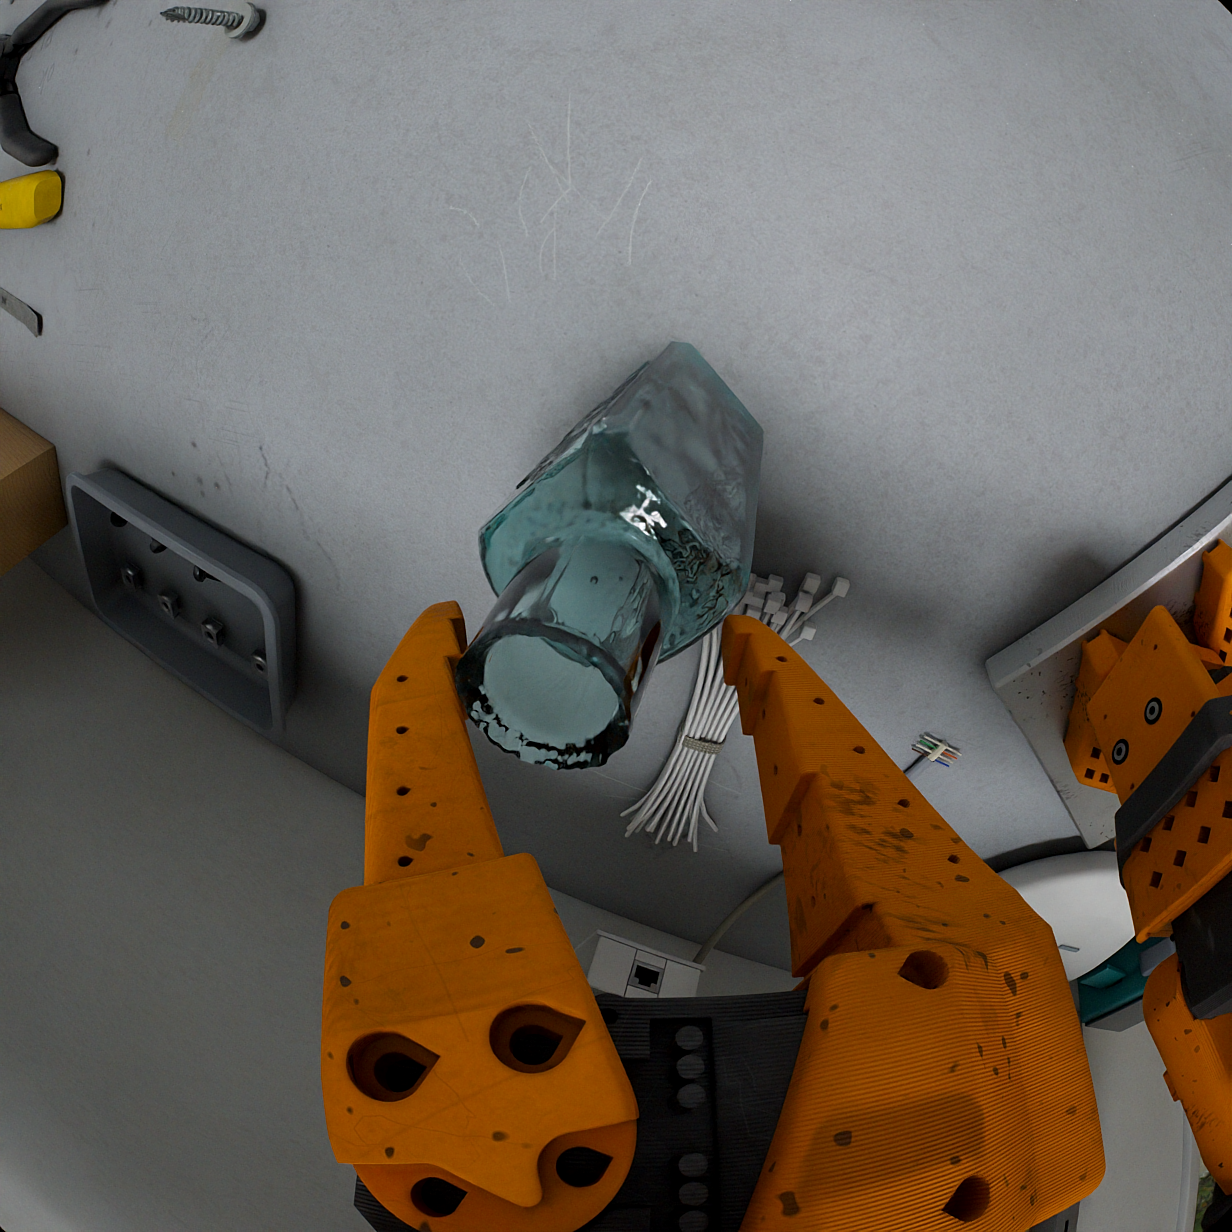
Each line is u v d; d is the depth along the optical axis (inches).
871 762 2.81
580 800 11.40
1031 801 8.62
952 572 6.87
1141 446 5.10
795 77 4.17
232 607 10.95
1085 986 10.80
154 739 12.46
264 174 5.85
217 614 11.27
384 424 7.79
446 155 5.47
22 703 10.88
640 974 10.41
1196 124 2.44
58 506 11.03
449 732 2.86
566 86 4.75
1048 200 4.04
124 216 6.42
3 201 5.42
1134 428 5.03
